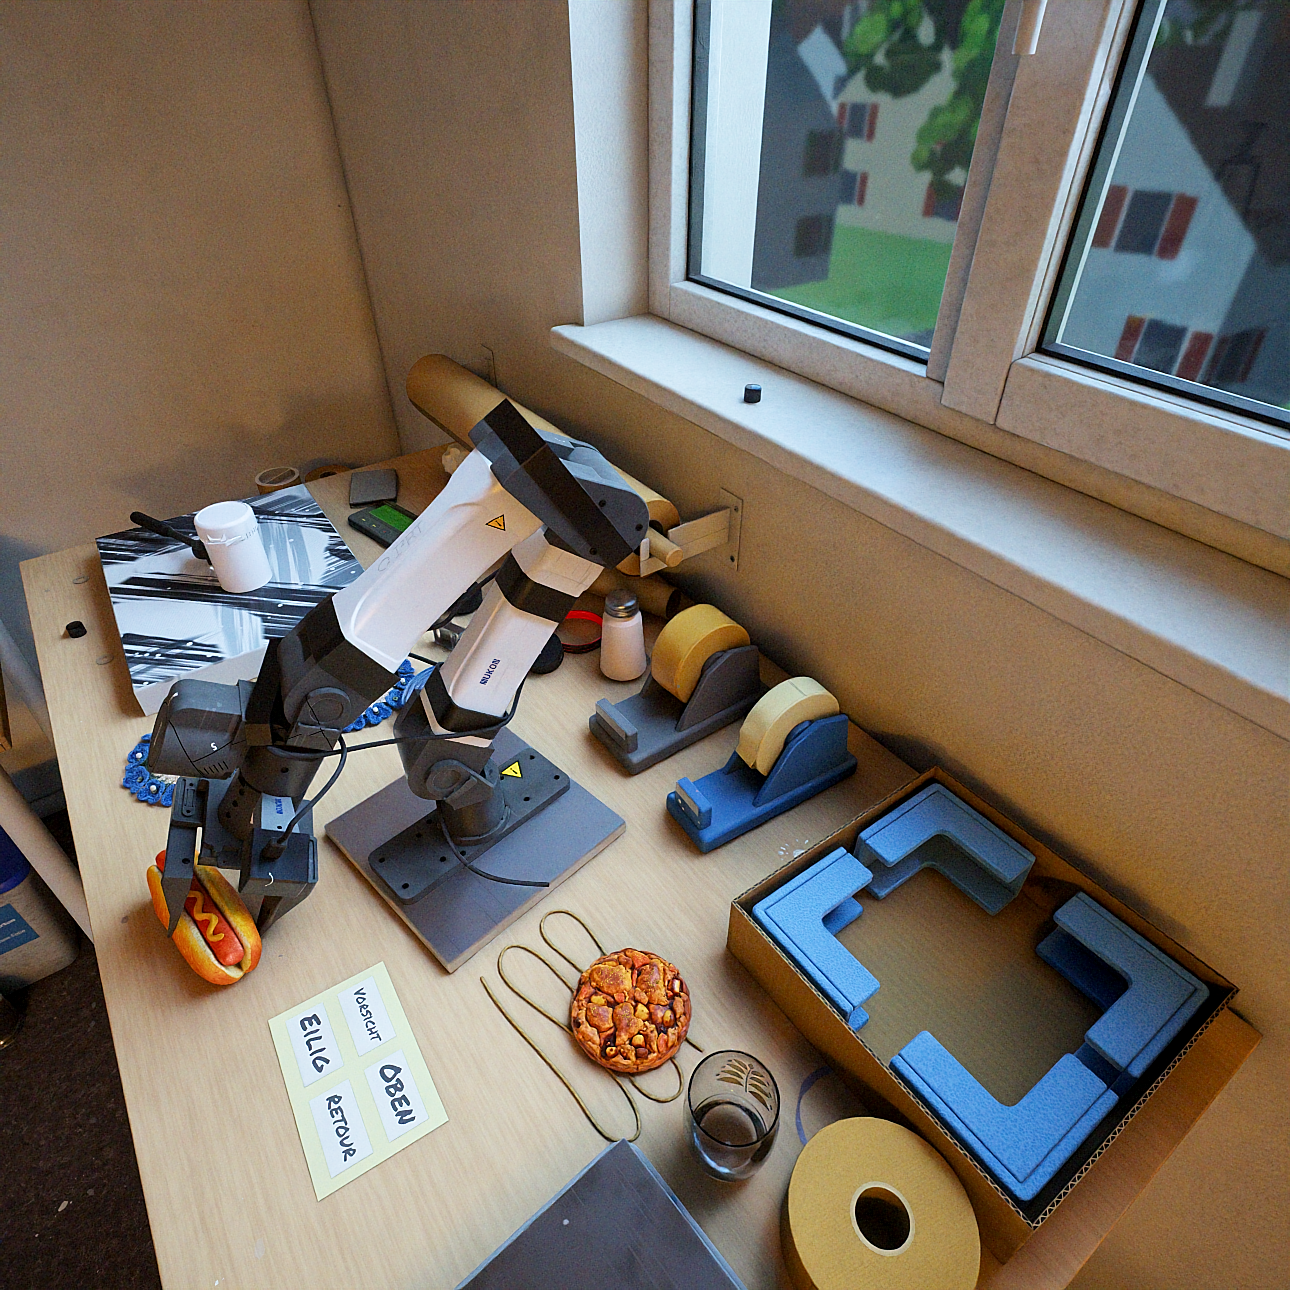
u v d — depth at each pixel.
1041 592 0.628
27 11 1.265
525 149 1.060
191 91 1.428
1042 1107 0.544
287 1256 0.534
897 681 0.854
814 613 0.925
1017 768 0.764
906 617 0.809
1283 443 0.574
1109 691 0.655
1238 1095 0.696
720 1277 0.498
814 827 0.807
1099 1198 0.557
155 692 0.929
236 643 0.980
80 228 1.434
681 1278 0.498
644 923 0.725
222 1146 0.586
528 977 0.685
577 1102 0.608
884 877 0.745
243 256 1.600
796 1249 0.494
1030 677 0.714
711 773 0.831
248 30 1.431
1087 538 0.665
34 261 1.420
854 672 0.905
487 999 0.671
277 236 1.617
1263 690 0.522
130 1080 0.622
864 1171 0.527
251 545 1.040
